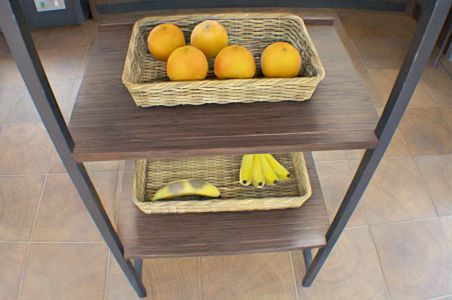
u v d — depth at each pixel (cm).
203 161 107.8
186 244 90.7
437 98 182.3
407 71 49.8
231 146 59.5
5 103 174.2
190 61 62.6
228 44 77.5
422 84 189.7
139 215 95.8
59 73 190.2
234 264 122.3
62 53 202.8
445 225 131.6
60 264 119.6
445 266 120.2
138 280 103.7
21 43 41.1
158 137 60.5
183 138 60.6
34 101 48.4
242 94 64.0
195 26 76.1
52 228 128.8
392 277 118.4
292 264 122.6
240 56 63.1
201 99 64.5
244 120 63.4
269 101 66.2
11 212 132.4
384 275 119.0
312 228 94.1
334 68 74.0
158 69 72.6
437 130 166.3
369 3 239.8
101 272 118.6
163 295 114.4
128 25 81.9
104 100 66.4
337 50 78.5
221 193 100.3
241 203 91.7
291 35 77.9
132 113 64.2
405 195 141.3
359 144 61.1
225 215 96.5
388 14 241.7
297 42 74.6
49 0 202.4
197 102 65.1
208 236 92.3
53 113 50.6
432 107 177.3
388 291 115.1
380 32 224.0
